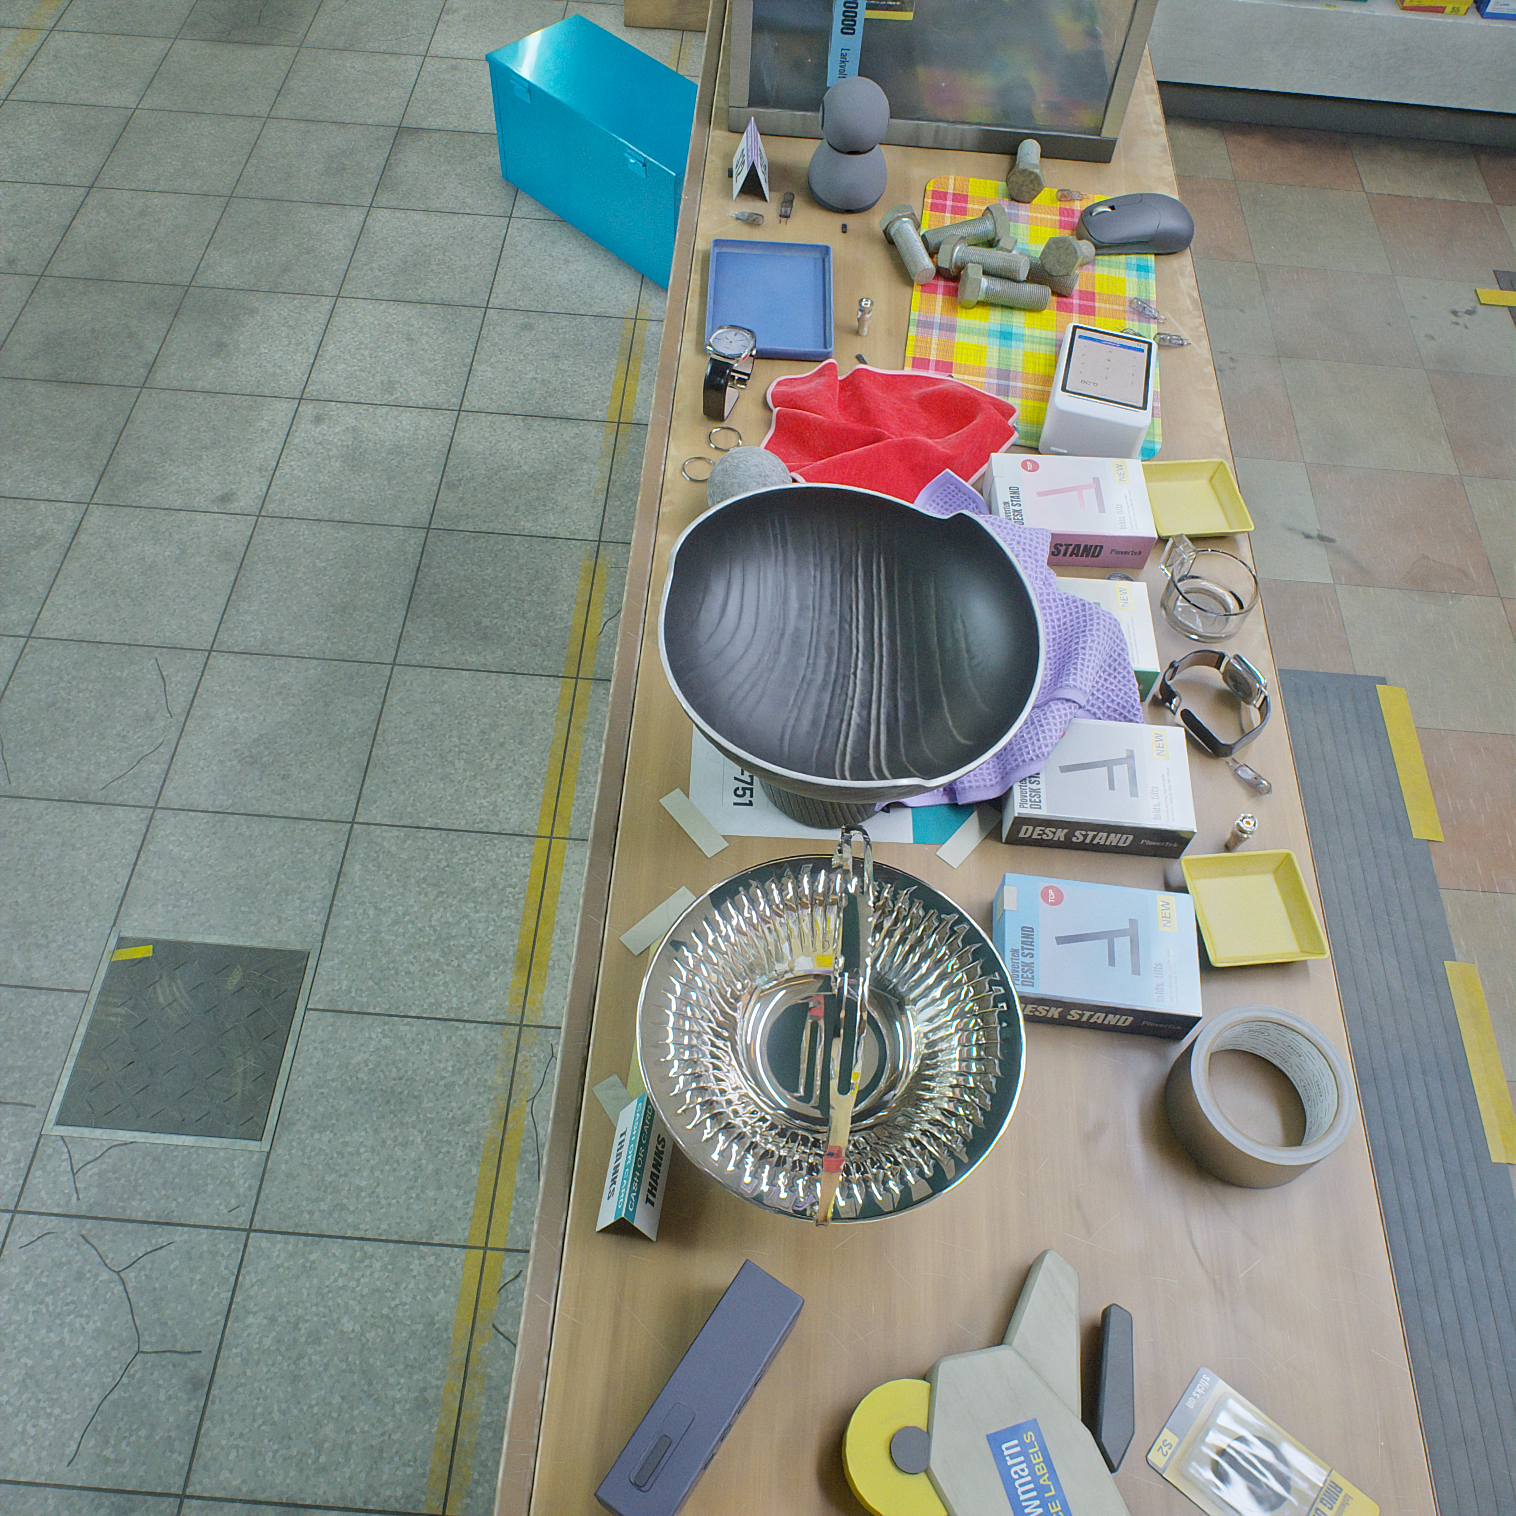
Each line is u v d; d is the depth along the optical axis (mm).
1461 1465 1584
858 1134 778
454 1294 1639
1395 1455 755
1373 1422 764
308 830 1984
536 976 1876
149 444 2401
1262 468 2513
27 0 3197
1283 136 3139
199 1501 1502
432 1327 1617
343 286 2666
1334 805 2097
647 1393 754
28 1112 1733
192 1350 1588
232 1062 1784
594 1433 742
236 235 2739
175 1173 1701
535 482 2396
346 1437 1546
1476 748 2178
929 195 1389
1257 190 3011
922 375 1226
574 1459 734
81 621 2175
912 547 931
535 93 2626
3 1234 1649
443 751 2073
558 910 1934
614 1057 862
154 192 2805
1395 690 2232
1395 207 3005
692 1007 792
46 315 2578
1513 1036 1900
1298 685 2226
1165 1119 858
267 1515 1498
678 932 809
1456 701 2230
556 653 2188
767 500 908
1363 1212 831
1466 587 2373
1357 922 1984
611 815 961
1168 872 959
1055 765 956
